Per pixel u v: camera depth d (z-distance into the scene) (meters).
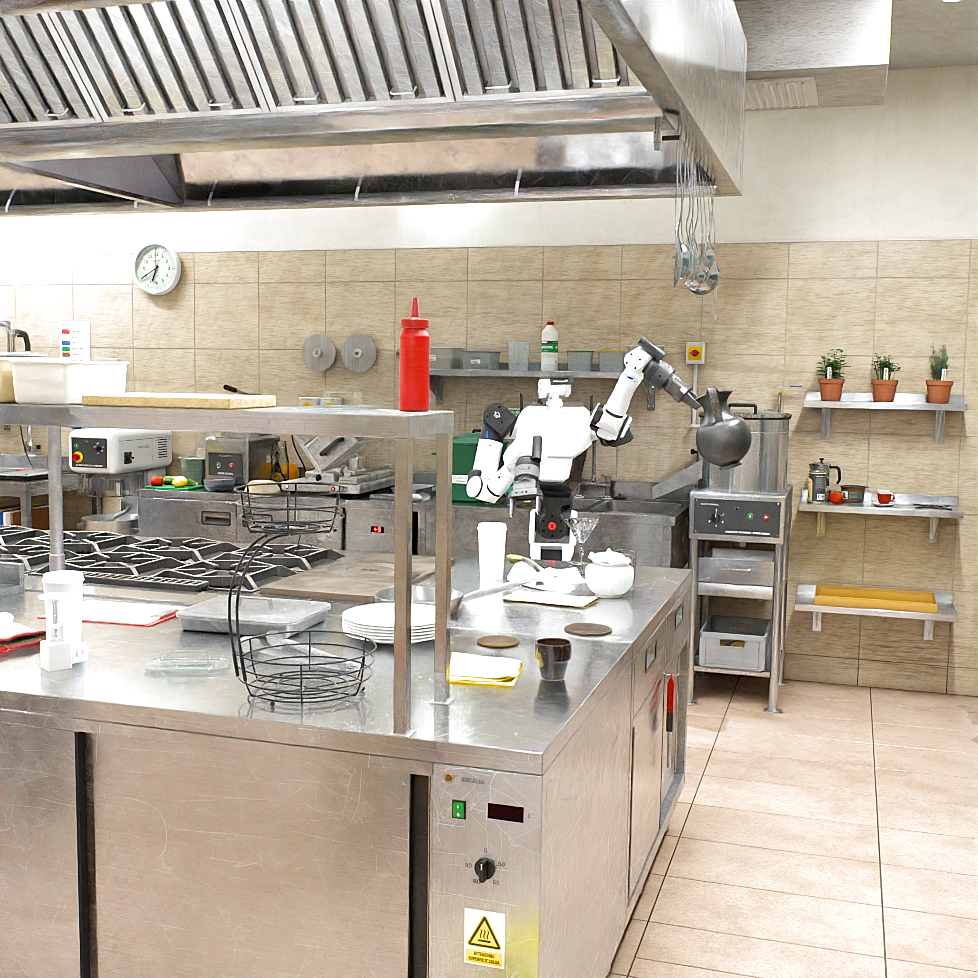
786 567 5.654
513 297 6.043
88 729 2.257
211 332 6.590
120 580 3.401
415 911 2.128
